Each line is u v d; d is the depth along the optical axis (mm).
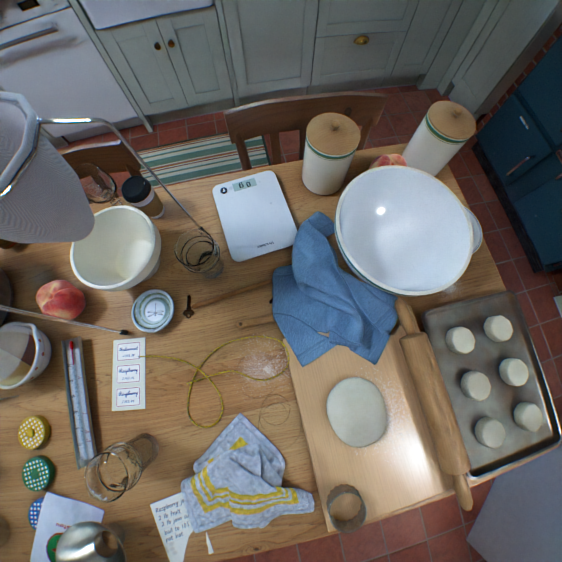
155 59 1222
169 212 610
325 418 470
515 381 475
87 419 471
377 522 1037
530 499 869
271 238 571
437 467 443
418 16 1244
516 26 1081
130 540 423
